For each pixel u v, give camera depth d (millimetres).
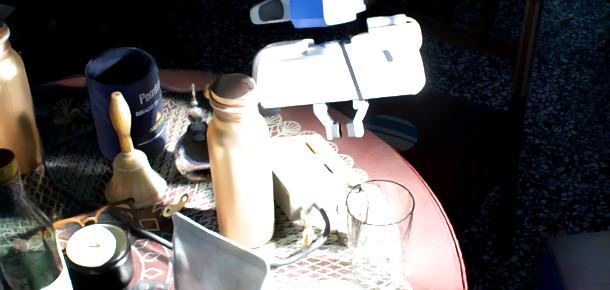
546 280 1471
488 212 2312
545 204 2328
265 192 1142
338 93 1101
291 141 1288
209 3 3149
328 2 1055
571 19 3015
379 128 1832
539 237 2237
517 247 2214
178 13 3104
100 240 1135
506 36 2942
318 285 1111
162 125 1322
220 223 1177
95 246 1127
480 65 2818
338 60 1095
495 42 1851
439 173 1721
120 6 2392
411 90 1080
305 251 1163
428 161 1747
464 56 2858
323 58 1099
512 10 3066
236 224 1156
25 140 1278
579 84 2729
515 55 1840
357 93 1094
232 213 1146
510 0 3117
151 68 1265
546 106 2649
